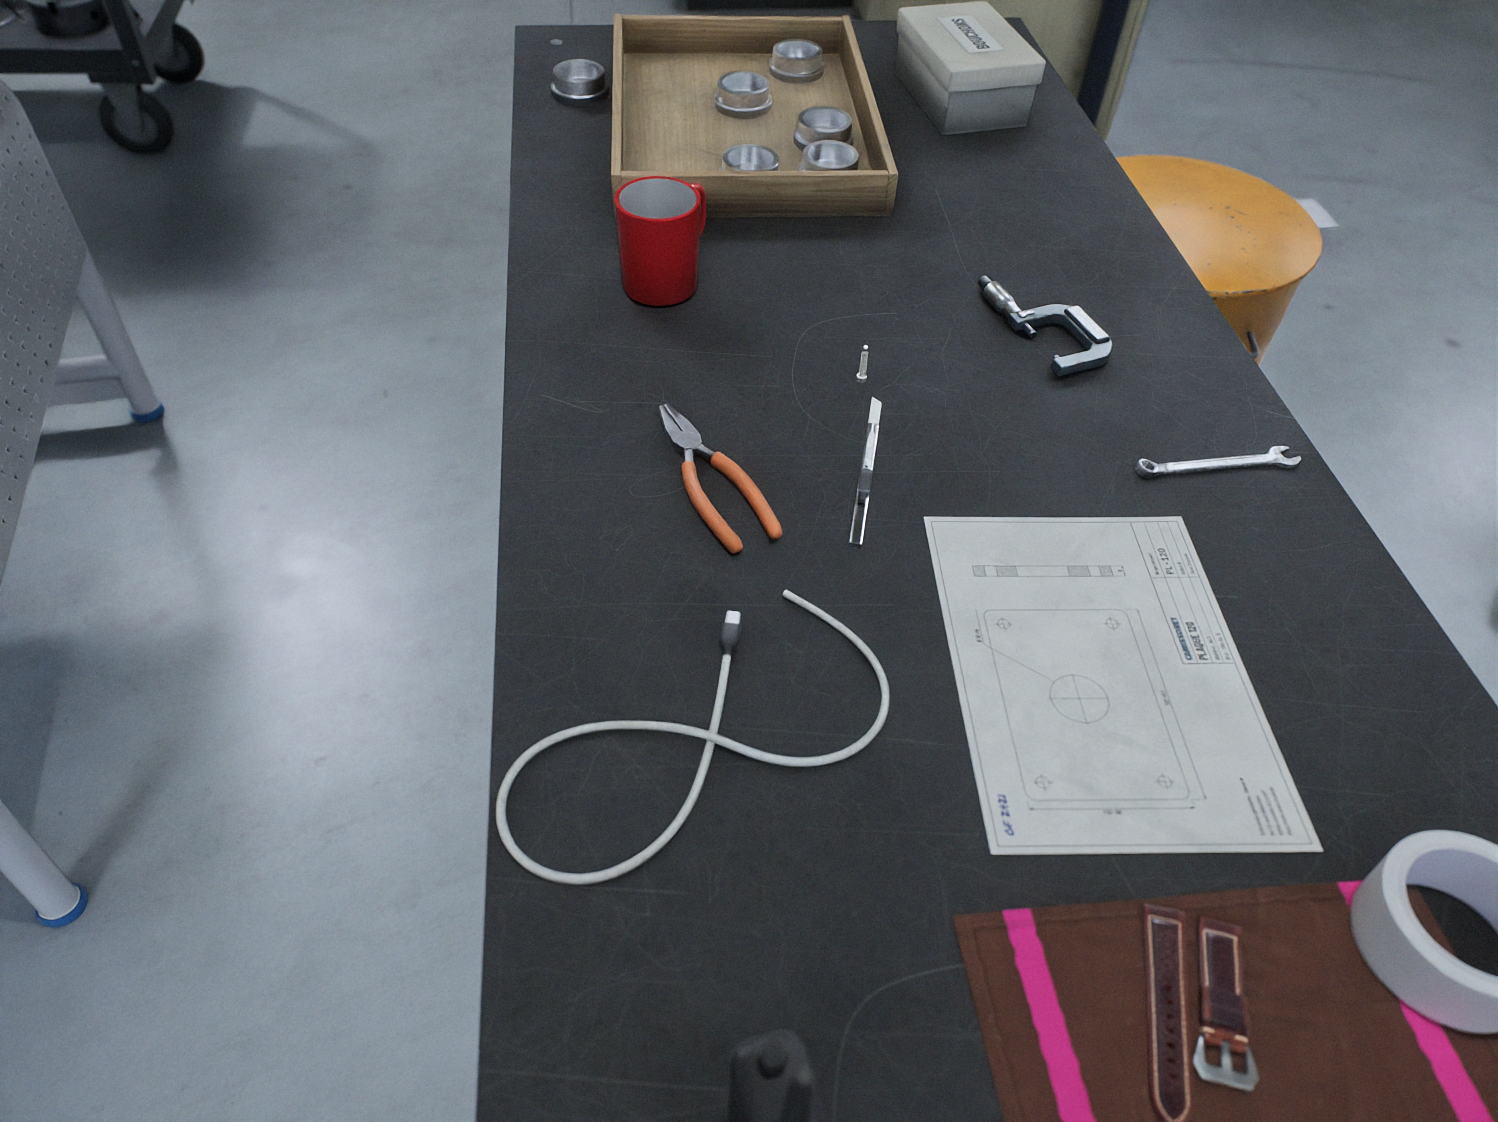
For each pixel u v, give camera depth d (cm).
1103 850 71.4
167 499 204.3
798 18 145.1
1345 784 75.6
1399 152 309.3
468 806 164.2
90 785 164.6
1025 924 67.9
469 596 191.2
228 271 253.1
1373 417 232.1
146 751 168.7
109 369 209.3
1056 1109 60.9
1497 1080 63.0
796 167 128.2
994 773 75.0
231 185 277.7
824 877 69.6
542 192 123.5
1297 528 91.9
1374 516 212.2
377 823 161.9
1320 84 336.5
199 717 173.1
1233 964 66.1
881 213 122.3
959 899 68.9
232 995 144.9
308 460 212.6
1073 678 80.7
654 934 66.7
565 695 78.2
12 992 144.6
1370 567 89.2
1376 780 75.9
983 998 64.8
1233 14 369.8
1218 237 164.3
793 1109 45.6
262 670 179.4
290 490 207.0
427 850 159.3
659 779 73.9
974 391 102.6
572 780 73.6
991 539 89.7
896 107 140.0
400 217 271.0
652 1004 64.0
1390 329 253.3
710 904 68.1
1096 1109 61.0
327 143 293.5
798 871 69.8
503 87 318.6
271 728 172.1
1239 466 96.3
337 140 294.7
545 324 107.2
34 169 177.1
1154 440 98.8
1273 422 101.0
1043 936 67.4
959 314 110.7
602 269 113.8
